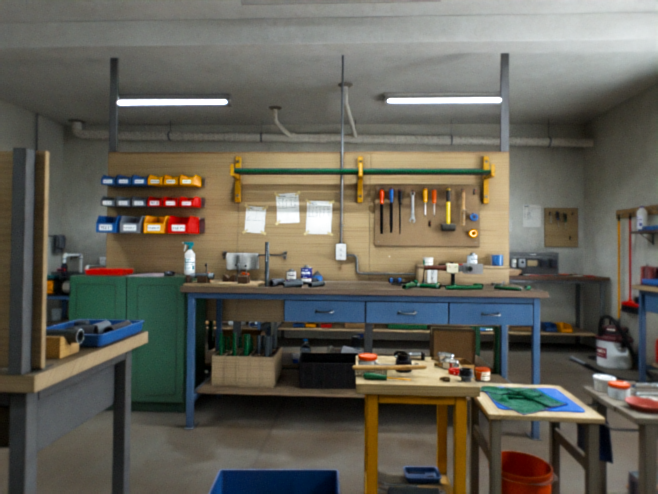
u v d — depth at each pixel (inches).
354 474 90.55
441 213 136.18
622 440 108.29
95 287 123.28
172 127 234.64
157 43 126.40
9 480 38.55
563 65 154.73
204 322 138.29
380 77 167.14
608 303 200.66
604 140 205.11
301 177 139.16
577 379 159.90
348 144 229.83
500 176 136.10
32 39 128.28
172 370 121.80
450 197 136.12
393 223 136.86
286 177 139.40
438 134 227.60
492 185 136.17
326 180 138.75
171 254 140.82
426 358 76.98
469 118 217.58
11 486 38.54
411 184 137.41
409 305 110.39
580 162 223.82
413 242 136.46
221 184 140.40
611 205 199.03
